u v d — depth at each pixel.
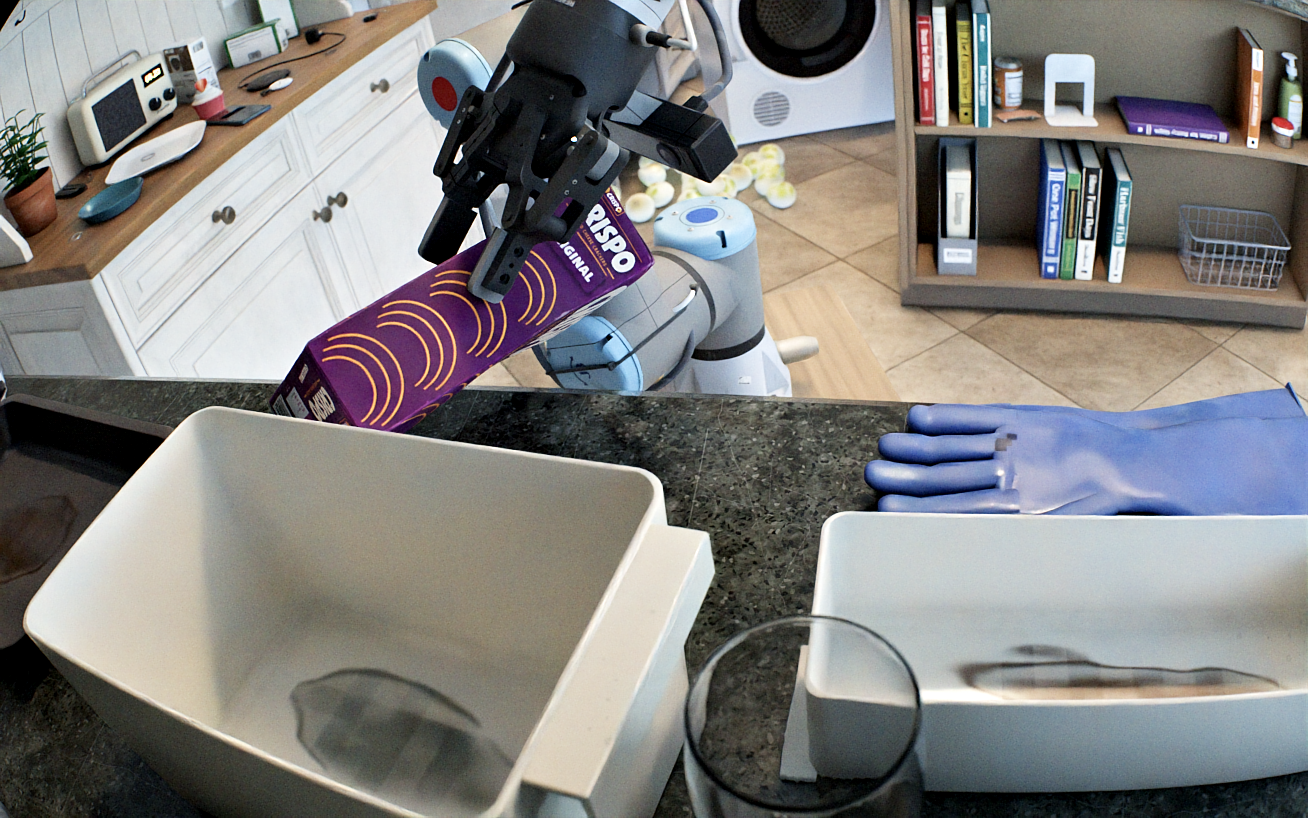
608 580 0.411
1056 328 2.145
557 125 0.479
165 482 0.430
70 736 0.473
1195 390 1.903
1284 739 0.330
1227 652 0.413
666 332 0.764
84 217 1.291
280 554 0.504
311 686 0.487
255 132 1.537
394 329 0.481
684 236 0.800
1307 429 0.493
